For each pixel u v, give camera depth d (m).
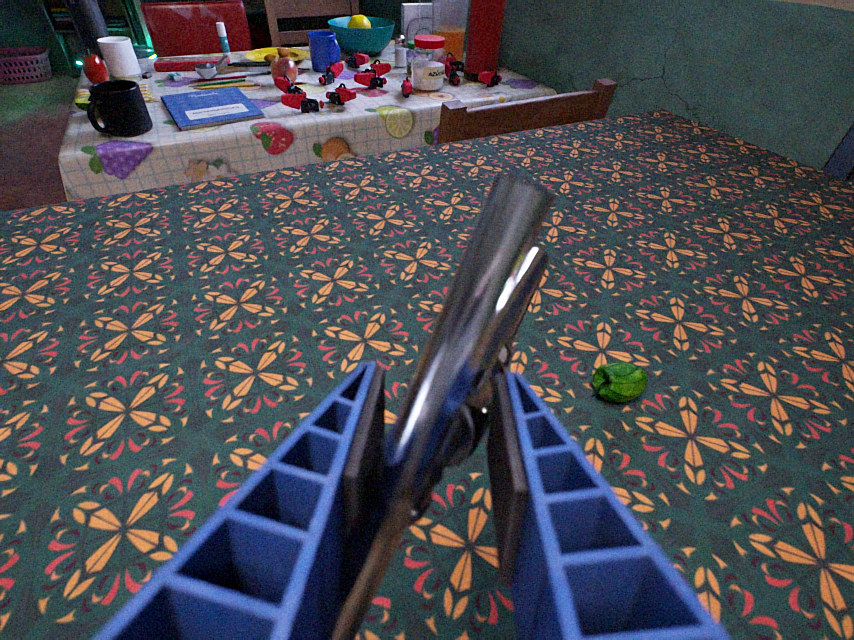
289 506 0.066
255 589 0.060
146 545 0.262
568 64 1.249
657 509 0.286
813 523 0.281
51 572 0.251
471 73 1.281
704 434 0.328
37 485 0.288
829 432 0.332
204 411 0.333
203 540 0.053
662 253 0.506
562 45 1.249
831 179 0.665
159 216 0.542
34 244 0.491
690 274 0.477
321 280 0.455
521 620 0.064
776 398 0.355
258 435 0.319
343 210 0.563
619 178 0.651
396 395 0.348
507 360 0.155
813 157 0.806
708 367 0.378
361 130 1.074
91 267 0.462
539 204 0.053
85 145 0.887
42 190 2.318
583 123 0.823
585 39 1.176
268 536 0.055
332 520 0.060
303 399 0.344
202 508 0.279
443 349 0.058
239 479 0.294
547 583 0.051
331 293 0.440
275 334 0.395
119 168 0.900
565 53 1.248
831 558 0.266
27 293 0.429
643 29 1.027
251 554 0.058
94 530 0.268
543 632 0.052
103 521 0.272
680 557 0.264
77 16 3.166
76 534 0.266
